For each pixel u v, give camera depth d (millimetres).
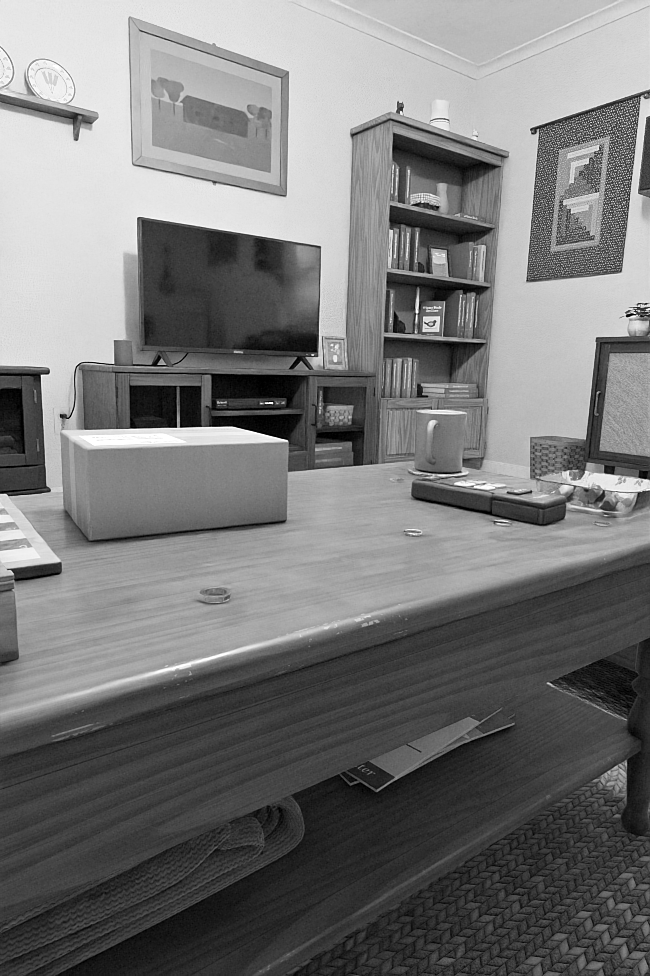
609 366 2827
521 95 3565
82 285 2696
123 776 401
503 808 706
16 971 468
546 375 3590
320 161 3269
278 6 3001
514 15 3196
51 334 2657
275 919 556
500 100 3677
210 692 377
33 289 2589
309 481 960
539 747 822
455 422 1018
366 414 3138
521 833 872
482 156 3511
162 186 2823
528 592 550
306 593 488
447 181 3766
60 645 388
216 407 2750
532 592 553
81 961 505
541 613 646
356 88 3323
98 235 2701
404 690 543
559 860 826
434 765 779
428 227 3694
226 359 3143
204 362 3078
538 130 3500
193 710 423
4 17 2381
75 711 330
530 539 663
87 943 509
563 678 1318
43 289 2611
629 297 3177
